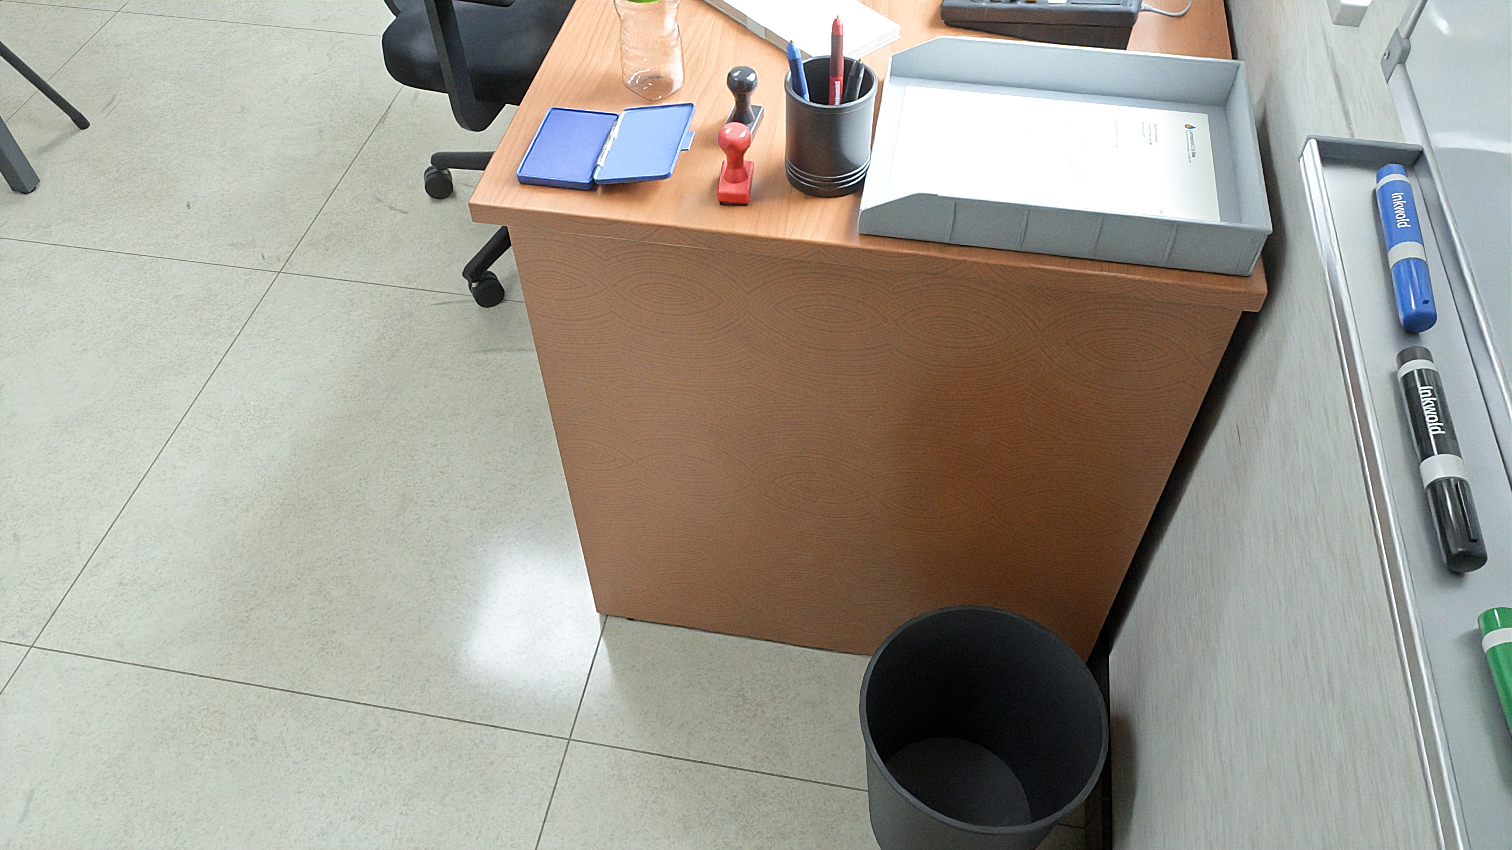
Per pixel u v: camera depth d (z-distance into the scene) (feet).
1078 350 3.512
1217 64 3.592
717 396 3.995
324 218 7.290
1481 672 1.575
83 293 6.866
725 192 3.397
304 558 5.617
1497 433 1.845
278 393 6.324
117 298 6.834
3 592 5.512
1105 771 4.527
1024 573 4.477
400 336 6.599
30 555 5.648
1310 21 3.282
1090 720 4.111
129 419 6.215
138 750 4.981
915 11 4.133
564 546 5.644
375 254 7.061
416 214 7.304
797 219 3.394
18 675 5.223
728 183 3.419
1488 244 1.984
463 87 5.513
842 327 3.623
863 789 4.828
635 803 4.802
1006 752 4.829
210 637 5.338
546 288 3.735
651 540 4.791
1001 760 4.886
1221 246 3.138
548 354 3.989
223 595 5.486
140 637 5.343
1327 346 2.808
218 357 6.508
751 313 3.650
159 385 6.374
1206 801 3.278
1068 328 3.450
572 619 5.377
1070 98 3.740
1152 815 3.835
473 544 5.658
